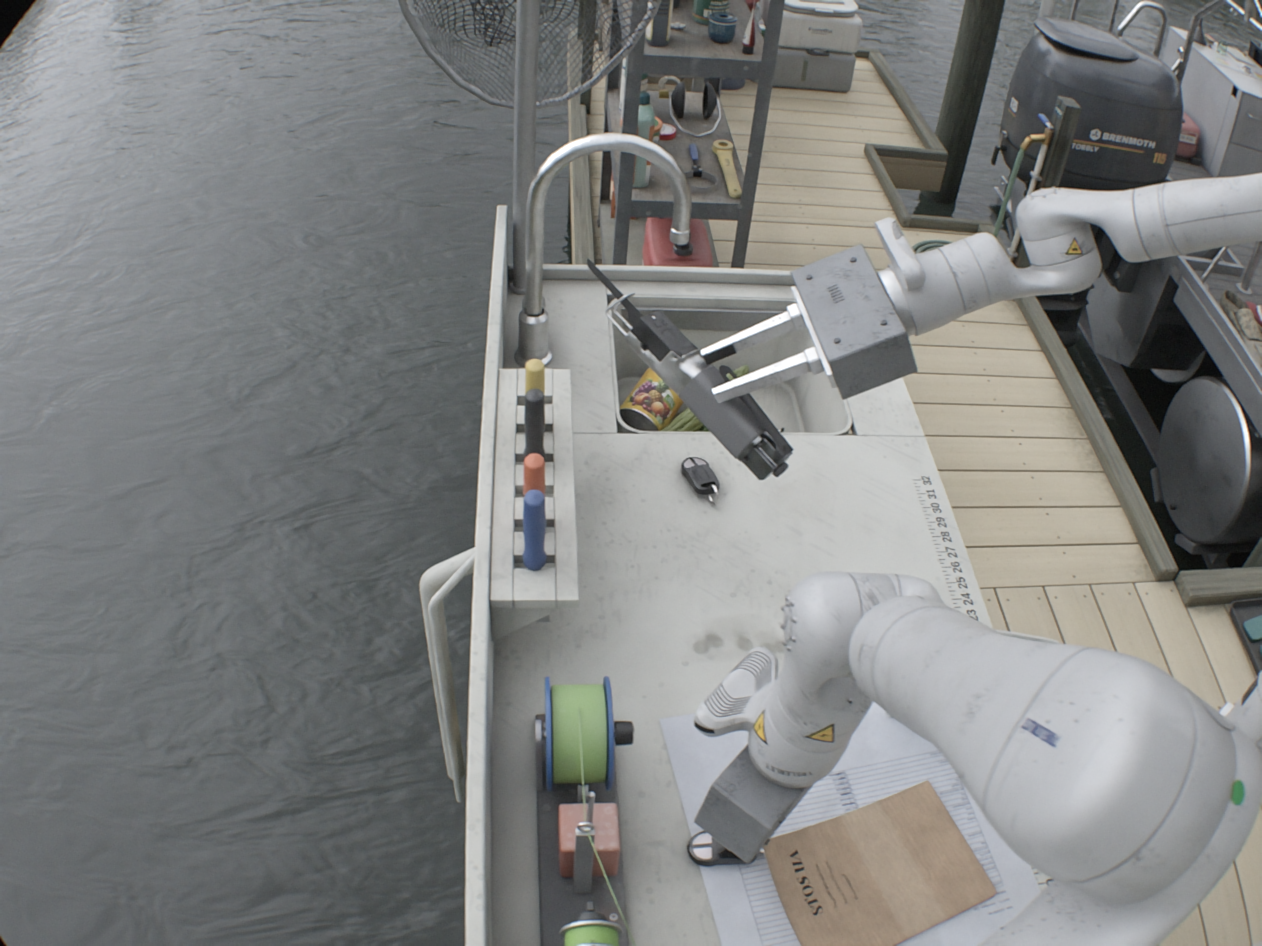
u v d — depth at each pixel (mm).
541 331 1448
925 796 1047
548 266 1629
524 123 1401
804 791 820
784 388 1750
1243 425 3348
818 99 4348
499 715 1085
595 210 3508
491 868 941
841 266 1009
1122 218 885
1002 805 370
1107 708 346
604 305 1604
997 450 2813
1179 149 4408
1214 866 340
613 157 2785
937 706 464
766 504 1333
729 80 4282
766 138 4014
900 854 998
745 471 1372
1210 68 4225
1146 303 3927
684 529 1292
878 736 1101
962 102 5259
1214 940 1795
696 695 1124
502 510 1118
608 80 3082
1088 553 2566
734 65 2362
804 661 663
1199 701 363
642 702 1112
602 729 940
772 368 997
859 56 4762
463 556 1797
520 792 1023
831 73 4340
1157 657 2339
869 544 1299
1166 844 334
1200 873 340
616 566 1242
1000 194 5756
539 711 1093
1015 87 3534
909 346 949
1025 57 3455
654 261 2835
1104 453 2786
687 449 1392
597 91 4210
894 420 1470
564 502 1134
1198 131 4351
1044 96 3390
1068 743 351
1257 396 3180
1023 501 2680
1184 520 3745
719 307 1654
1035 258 960
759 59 2368
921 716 487
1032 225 939
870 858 993
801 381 1703
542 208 1320
